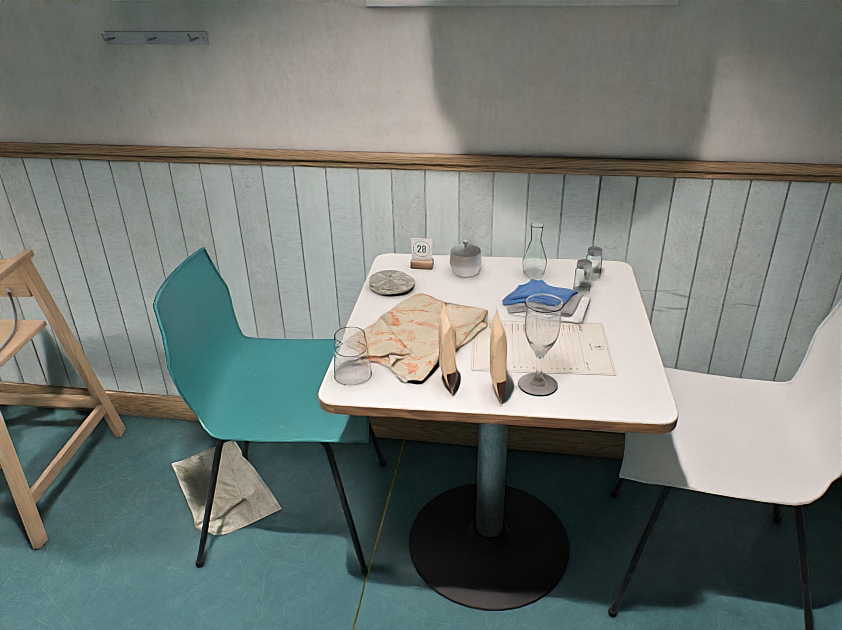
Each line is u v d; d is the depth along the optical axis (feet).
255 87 6.091
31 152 6.696
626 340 5.004
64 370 8.118
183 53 6.041
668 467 5.134
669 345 6.696
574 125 5.823
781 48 5.294
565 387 4.521
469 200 6.279
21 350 8.064
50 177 6.848
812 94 5.419
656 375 4.618
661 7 5.283
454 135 6.026
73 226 7.093
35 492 6.491
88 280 7.406
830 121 5.496
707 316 6.480
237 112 6.232
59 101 6.451
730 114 5.587
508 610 5.852
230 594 6.048
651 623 5.717
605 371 4.663
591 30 5.440
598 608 5.851
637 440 5.482
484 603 5.879
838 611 5.779
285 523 6.748
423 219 6.443
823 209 5.826
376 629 5.721
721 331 6.534
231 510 6.906
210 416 5.713
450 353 4.300
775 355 6.570
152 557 6.419
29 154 6.732
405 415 4.396
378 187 6.355
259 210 6.666
